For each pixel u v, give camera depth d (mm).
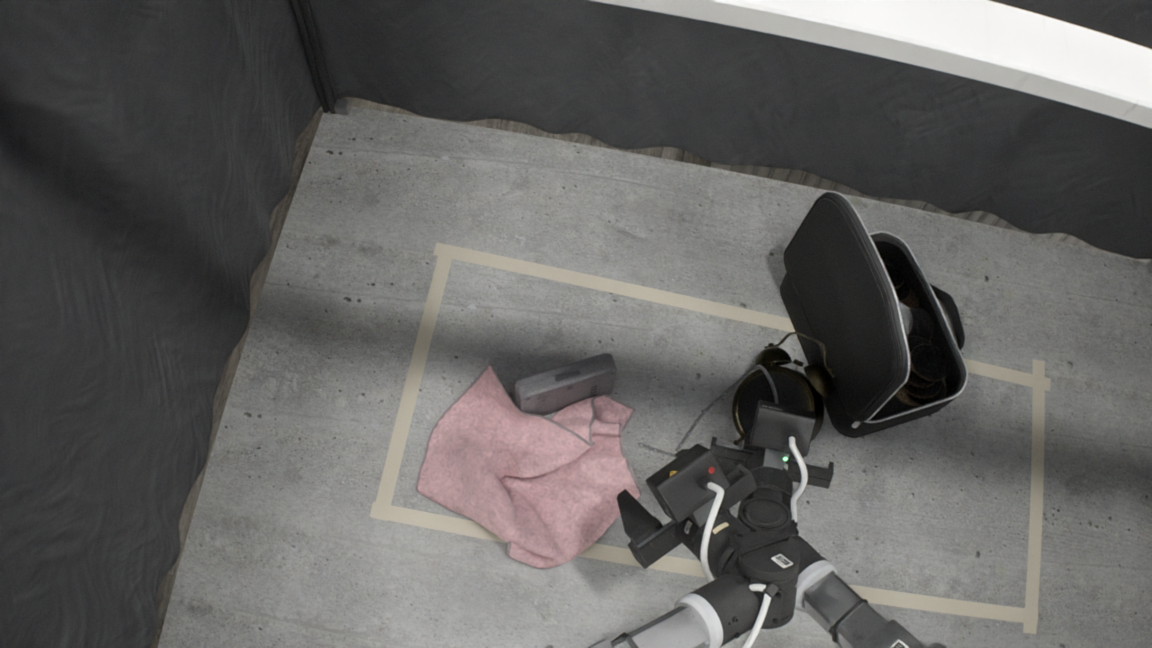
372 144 1544
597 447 1375
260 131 1342
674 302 1461
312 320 1432
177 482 1281
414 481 1350
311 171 1523
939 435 1399
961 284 1490
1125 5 1059
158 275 1128
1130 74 399
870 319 1207
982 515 1356
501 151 1546
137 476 1161
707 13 410
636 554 1056
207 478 1340
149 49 977
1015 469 1383
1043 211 1471
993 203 1515
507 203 1513
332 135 1549
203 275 1232
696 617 909
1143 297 1497
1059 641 1290
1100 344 1462
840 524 1347
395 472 1354
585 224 1504
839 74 1324
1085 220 1485
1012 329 1466
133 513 1144
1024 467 1384
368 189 1514
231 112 1251
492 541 1324
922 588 1316
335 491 1341
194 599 1278
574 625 1287
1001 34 402
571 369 1309
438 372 1409
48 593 954
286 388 1392
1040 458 1390
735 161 1542
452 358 1418
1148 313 1486
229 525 1317
